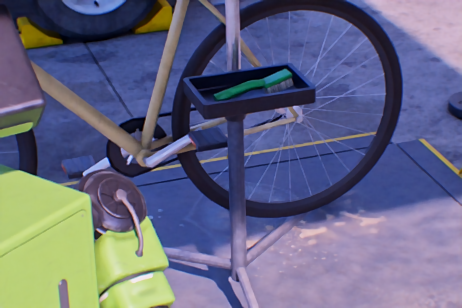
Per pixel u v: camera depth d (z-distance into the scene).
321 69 5.017
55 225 1.435
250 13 3.341
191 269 3.649
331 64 5.062
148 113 3.386
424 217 3.892
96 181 1.573
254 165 4.244
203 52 3.347
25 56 1.320
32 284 1.426
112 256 1.533
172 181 4.159
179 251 3.493
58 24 5.271
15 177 1.519
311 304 3.464
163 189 4.109
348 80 4.907
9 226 1.409
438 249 3.714
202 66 3.373
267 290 3.536
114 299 1.534
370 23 3.468
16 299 1.411
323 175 4.169
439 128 4.484
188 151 3.467
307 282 3.568
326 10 3.419
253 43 5.299
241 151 3.193
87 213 1.477
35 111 1.309
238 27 3.052
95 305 1.534
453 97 4.623
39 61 5.179
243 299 3.497
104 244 1.540
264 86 3.000
